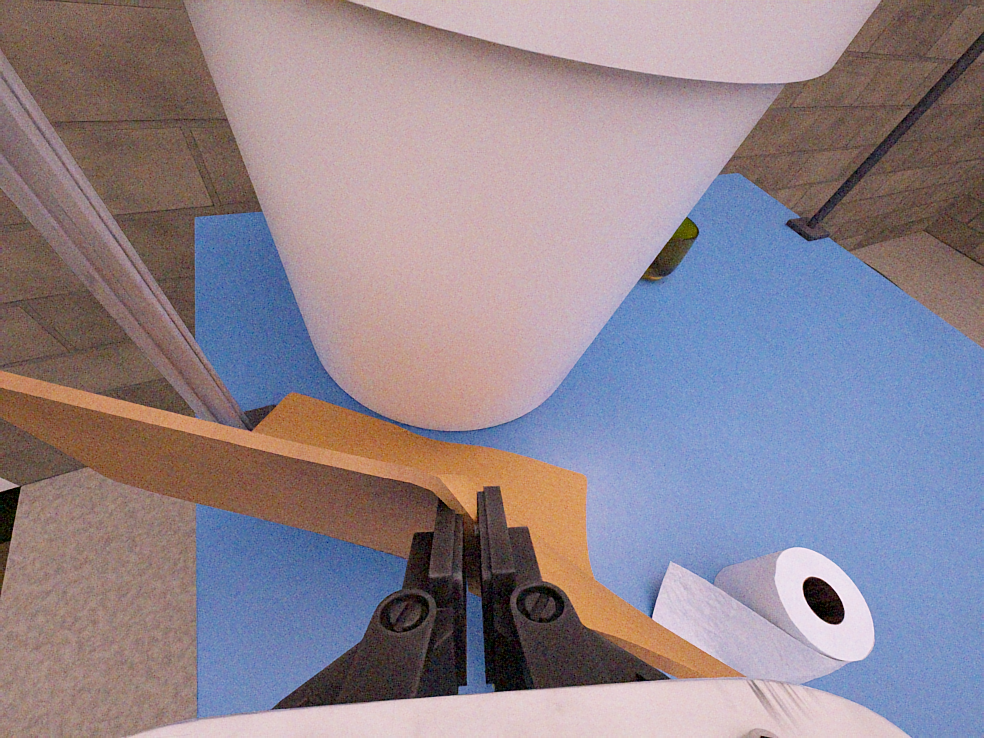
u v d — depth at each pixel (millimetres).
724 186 862
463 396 328
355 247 211
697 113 157
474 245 192
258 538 311
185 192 625
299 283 287
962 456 485
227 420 301
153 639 821
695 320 564
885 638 340
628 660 69
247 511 192
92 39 463
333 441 333
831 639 264
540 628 70
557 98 137
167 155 579
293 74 150
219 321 432
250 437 104
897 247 2519
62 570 866
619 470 398
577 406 438
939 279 2345
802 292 653
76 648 794
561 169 161
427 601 77
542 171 161
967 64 562
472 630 297
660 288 597
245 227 532
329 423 351
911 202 2179
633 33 114
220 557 299
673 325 549
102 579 868
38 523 911
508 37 113
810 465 440
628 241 215
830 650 260
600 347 500
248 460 116
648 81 138
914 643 341
